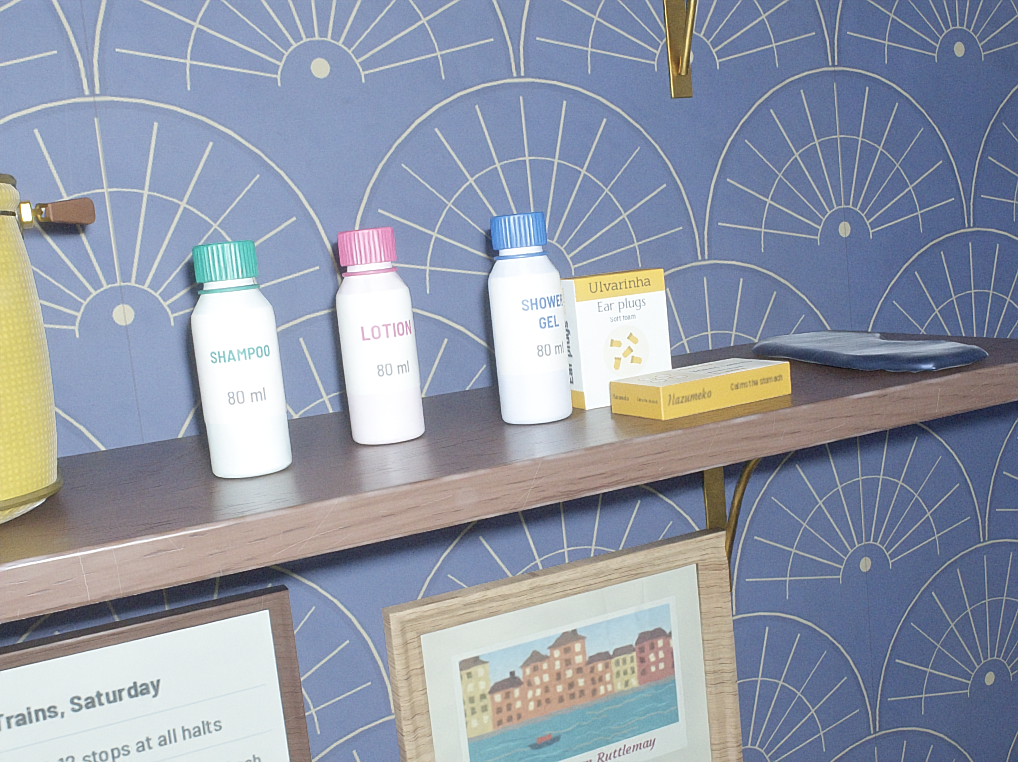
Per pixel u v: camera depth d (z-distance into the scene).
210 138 0.655
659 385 0.551
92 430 0.638
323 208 0.687
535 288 0.566
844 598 0.892
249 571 0.683
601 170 0.768
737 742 0.838
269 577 0.689
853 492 0.887
